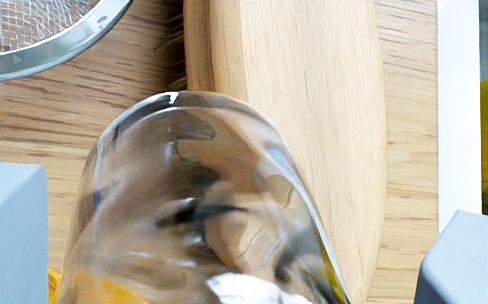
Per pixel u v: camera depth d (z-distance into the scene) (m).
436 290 0.054
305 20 0.248
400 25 0.327
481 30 0.687
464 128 0.347
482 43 0.686
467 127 0.348
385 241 0.309
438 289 0.054
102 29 0.242
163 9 0.281
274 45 0.242
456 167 0.343
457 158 0.343
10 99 0.253
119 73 0.271
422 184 0.321
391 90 0.320
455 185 0.341
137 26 0.276
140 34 0.276
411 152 0.320
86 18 0.240
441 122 0.342
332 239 0.242
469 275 0.058
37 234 0.083
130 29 0.274
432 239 0.319
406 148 0.320
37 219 0.082
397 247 0.311
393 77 0.321
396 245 0.311
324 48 0.250
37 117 0.256
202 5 0.249
